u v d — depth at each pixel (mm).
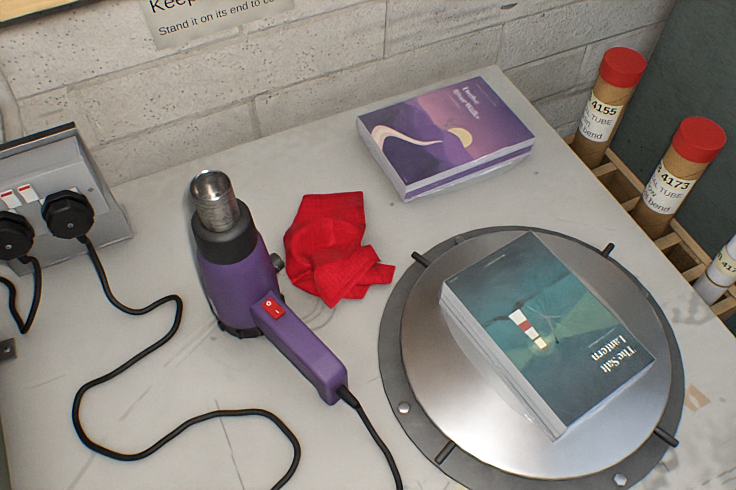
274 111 942
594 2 1073
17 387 677
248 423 659
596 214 828
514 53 1087
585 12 1084
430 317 704
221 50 816
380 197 840
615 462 612
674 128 1240
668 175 763
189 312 735
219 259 589
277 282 694
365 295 752
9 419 655
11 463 628
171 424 657
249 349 709
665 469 634
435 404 645
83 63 740
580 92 1275
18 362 694
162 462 633
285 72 893
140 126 851
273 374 691
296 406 671
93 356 700
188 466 632
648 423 634
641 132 1332
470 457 637
